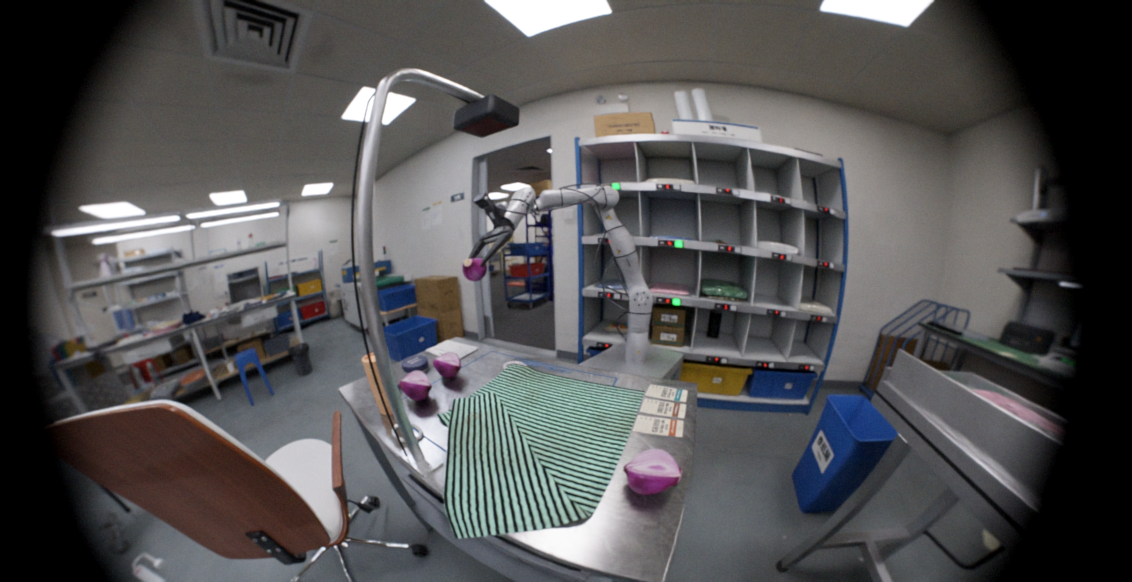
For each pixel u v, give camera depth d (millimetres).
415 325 2778
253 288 2163
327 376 1791
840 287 841
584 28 858
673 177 1634
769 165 1155
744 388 1466
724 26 539
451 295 2780
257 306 1283
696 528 642
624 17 708
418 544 557
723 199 1396
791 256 994
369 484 827
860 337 984
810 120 830
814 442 594
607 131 1494
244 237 1868
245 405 916
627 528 223
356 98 1109
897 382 183
